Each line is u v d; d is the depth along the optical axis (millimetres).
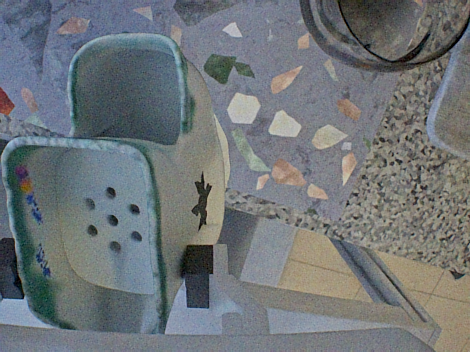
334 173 288
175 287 140
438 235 309
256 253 1131
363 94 276
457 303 1424
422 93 280
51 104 261
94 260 157
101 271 157
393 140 286
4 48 249
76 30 251
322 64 269
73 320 152
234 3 255
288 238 1128
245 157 280
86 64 161
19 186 133
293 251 1306
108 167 145
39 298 144
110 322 163
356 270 695
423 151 290
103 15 250
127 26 253
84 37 253
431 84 279
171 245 135
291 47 265
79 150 146
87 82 166
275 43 263
